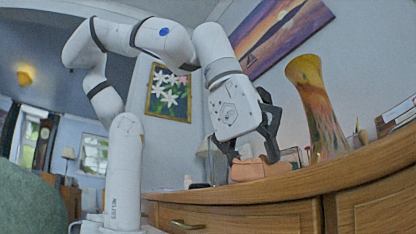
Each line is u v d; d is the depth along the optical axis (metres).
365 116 0.476
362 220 0.086
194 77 1.778
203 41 0.325
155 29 0.290
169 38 0.283
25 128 3.237
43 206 0.557
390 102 0.382
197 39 0.336
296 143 0.750
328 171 0.121
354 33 0.530
